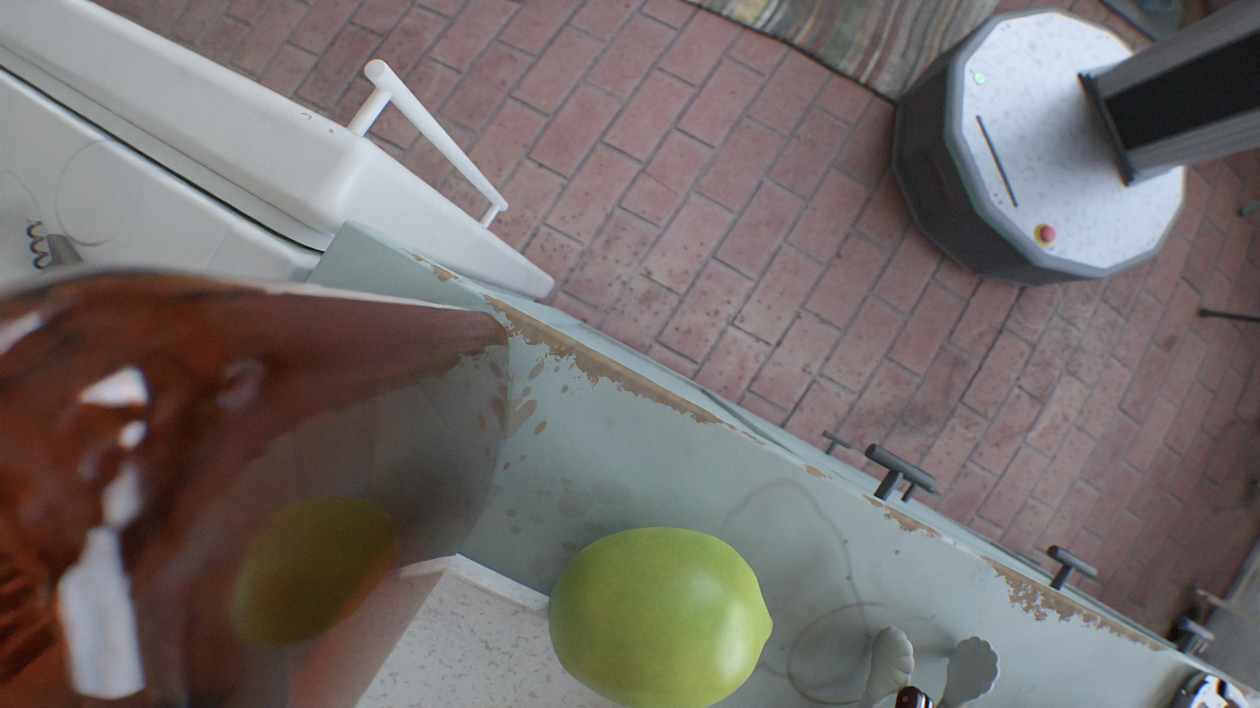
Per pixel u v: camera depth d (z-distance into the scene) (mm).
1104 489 1117
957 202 874
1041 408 1102
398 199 267
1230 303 1115
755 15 1039
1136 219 828
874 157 1067
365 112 261
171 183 211
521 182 1044
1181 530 1131
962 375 1089
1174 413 1117
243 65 1012
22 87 206
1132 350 1105
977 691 185
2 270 207
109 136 221
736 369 1070
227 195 227
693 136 1052
